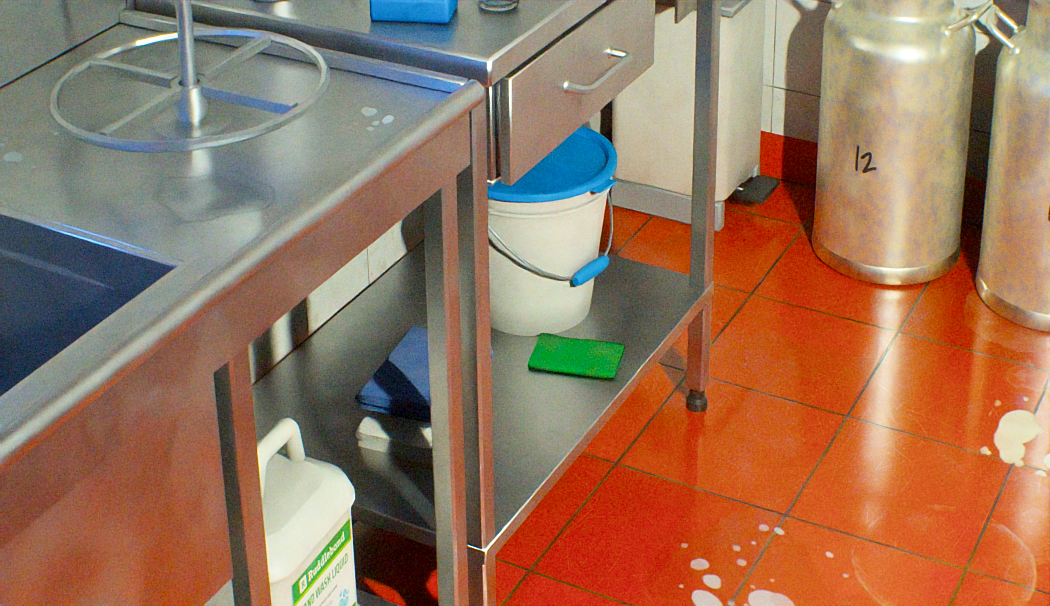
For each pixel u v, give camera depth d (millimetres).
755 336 3456
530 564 2834
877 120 3498
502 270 2928
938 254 3625
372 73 2208
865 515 2936
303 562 2177
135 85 2200
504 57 2191
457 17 2288
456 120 2106
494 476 2625
